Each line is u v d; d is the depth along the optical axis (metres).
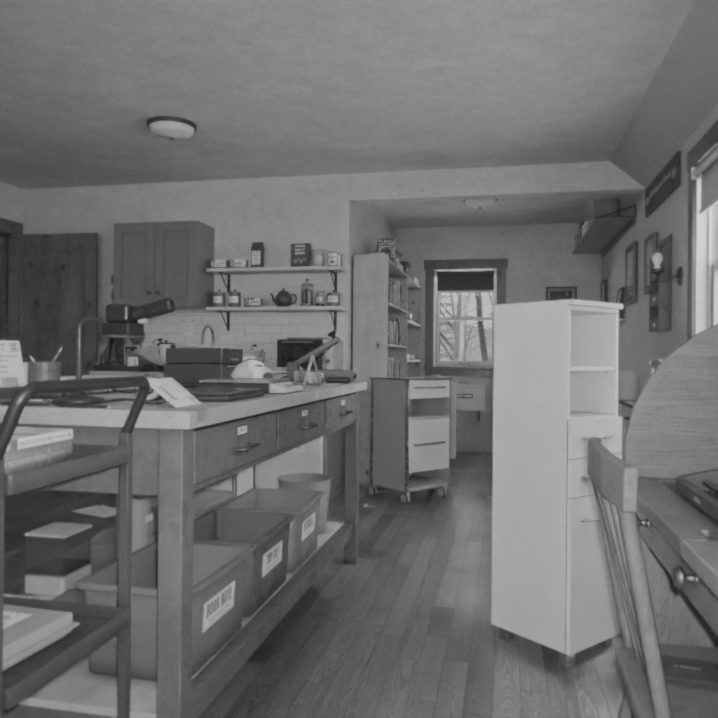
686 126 3.654
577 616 2.275
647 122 3.947
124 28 2.990
